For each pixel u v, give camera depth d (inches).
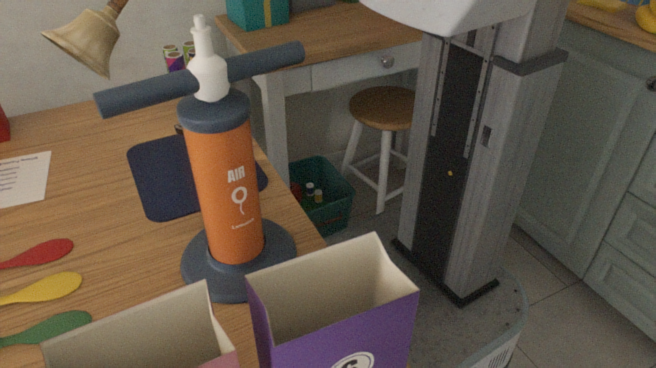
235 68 18.24
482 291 46.06
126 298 22.56
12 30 46.78
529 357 52.03
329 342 13.33
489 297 45.83
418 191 44.91
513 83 31.48
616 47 43.87
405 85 70.42
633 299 49.71
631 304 50.47
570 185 53.00
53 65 50.16
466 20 24.94
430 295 46.08
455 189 40.16
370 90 65.24
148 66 54.68
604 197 49.44
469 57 33.98
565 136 51.78
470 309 44.75
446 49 35.50
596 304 57.52
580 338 53.84
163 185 29.15
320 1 55.19
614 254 50.26
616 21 43.71
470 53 33.78
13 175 30.28
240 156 19.39
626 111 44.96
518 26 29.99
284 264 14.70
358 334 13.74
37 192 28.90
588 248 53.12
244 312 21.87
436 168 41.41
